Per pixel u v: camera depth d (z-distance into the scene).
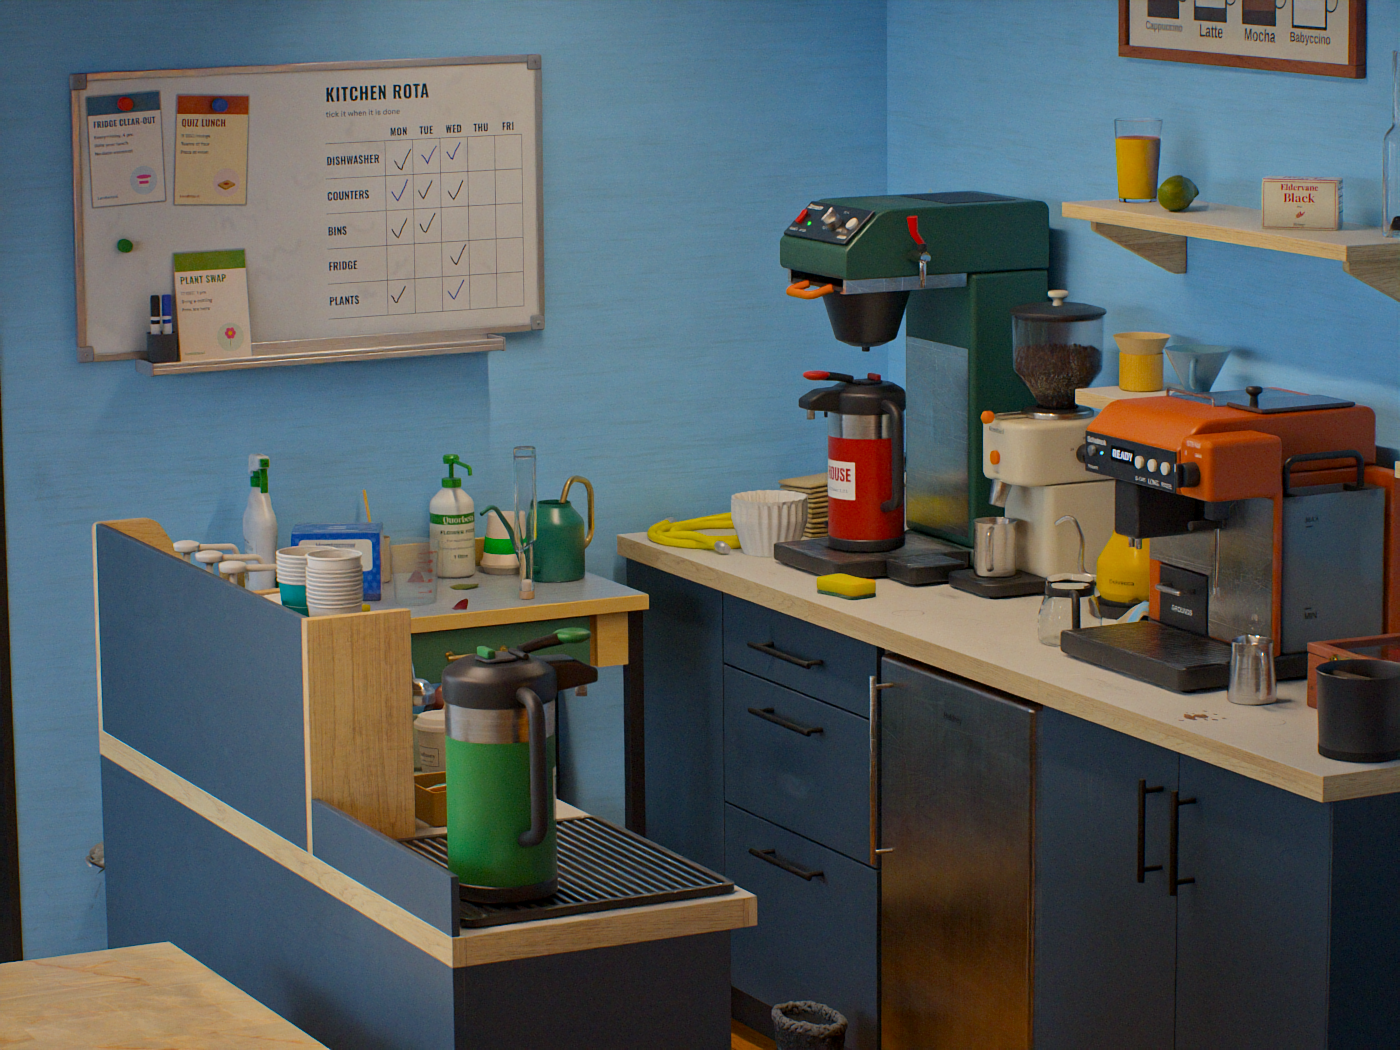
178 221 7.752
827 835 7.580
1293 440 6.821
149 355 7.725
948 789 7.164
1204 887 6.460
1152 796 6.576
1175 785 6.512
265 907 5.889
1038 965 6.970
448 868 5.438
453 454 8.000
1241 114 7.283
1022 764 6.932
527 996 5.337
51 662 7.780
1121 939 6.693
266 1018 5.473
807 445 8.448
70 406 7.725
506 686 5.336
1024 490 7.603
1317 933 6.189
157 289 7.753
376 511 8.038
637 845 5.695
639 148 8.181
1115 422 6.918
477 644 7.695
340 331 7.933
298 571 5.809
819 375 7.723
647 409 8.272
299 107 7.829
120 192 7.690
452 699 5.367
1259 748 6.300
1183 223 7.061
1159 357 7.432
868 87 8.394
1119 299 7.695
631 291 8.219
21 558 7.723
